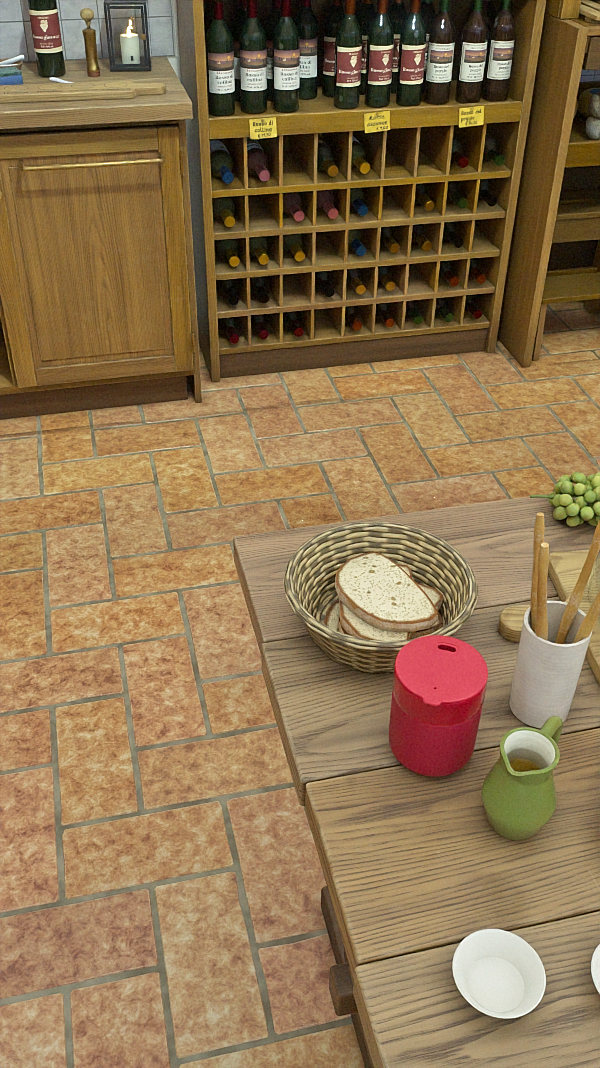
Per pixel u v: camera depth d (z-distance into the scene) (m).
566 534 1.308
